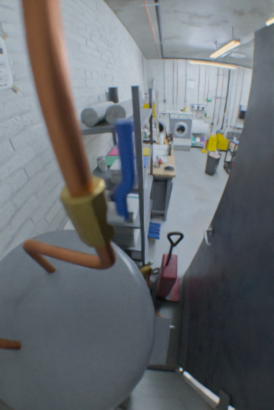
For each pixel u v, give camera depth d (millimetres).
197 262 1178
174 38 1757
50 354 175
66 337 205
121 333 227
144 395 381
